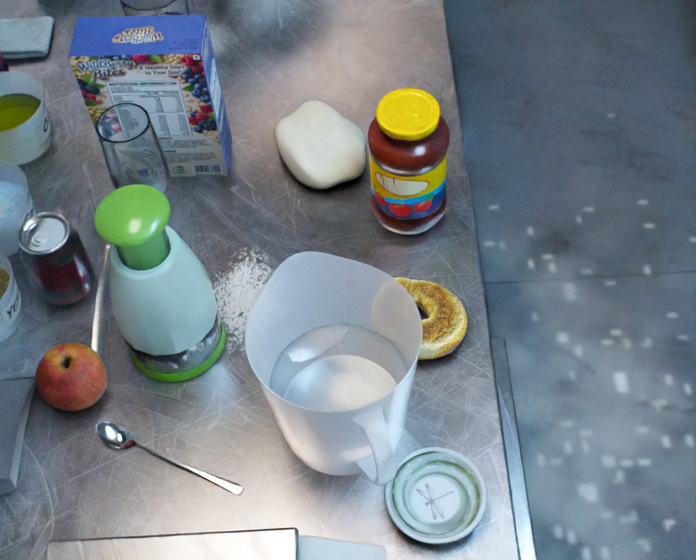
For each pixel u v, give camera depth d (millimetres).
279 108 1295
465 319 1077
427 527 969
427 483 994
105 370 1049
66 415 1065
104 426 1044
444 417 1043
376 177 1113
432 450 997
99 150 1270
